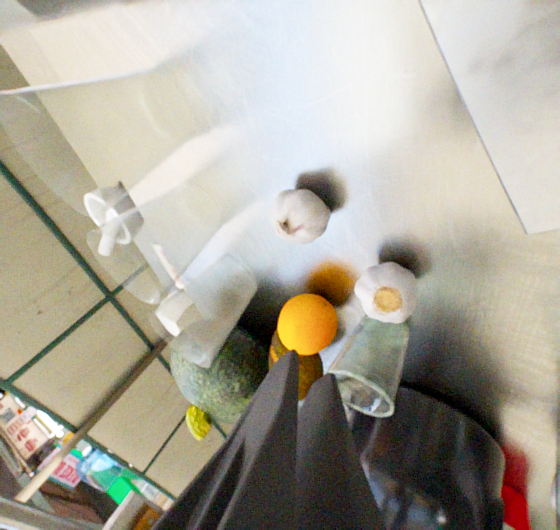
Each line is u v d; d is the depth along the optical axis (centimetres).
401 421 34.5
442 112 18.2
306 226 25.0
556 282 21.1
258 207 32.0
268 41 20.8
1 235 130.8
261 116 24.9
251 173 29.5
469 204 20.7
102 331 172.9
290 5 18.9
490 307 25.0
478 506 30.4
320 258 32.0
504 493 40.3
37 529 39.4
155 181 39.1
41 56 40.9
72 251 152.9
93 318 167.6
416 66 17.5
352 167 23.5
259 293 43.3
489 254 22.2
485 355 28.5
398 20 16.7
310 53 19.9
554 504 28.8
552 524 41.1
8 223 132.0
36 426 372.3
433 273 25.8
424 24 16.2
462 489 30.5
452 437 32.8
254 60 22.2
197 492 10.9
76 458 350.6
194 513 10.7
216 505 9.0
